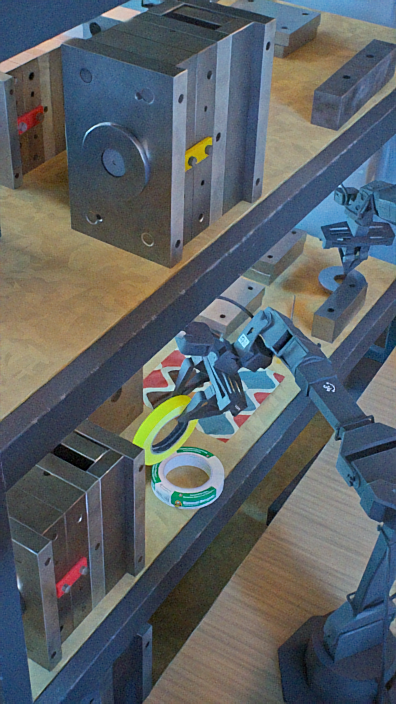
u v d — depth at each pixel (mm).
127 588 1438
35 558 1179
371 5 1963
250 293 1951
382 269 2111
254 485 1670
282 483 2256
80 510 1257
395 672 1487
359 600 1343
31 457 1001
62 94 1375
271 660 1507
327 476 1814
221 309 1906
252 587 1613
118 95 1100
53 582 1233
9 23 741
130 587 1441
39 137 1366
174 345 1885
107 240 1234
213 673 1486
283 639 1537
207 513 1557
